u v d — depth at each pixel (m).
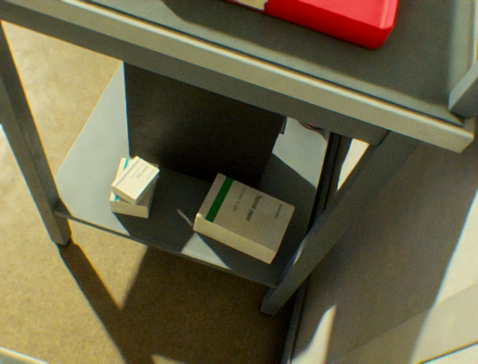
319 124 0.546
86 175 1.023
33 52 1.407
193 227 1.005
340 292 0.829
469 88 0.442
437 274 0.494
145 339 1.077
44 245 1.141
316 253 0.801
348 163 1.123
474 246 0.440
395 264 0.618
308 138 1.164
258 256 0.984
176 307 1.121
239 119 0.857
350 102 0.469
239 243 0.969
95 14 0.467
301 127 1.176
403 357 0.501
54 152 1.262
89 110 1.342
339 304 0.811
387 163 0.561
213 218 0.950
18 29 1.438
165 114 0.901
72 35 0.538
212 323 1.117
